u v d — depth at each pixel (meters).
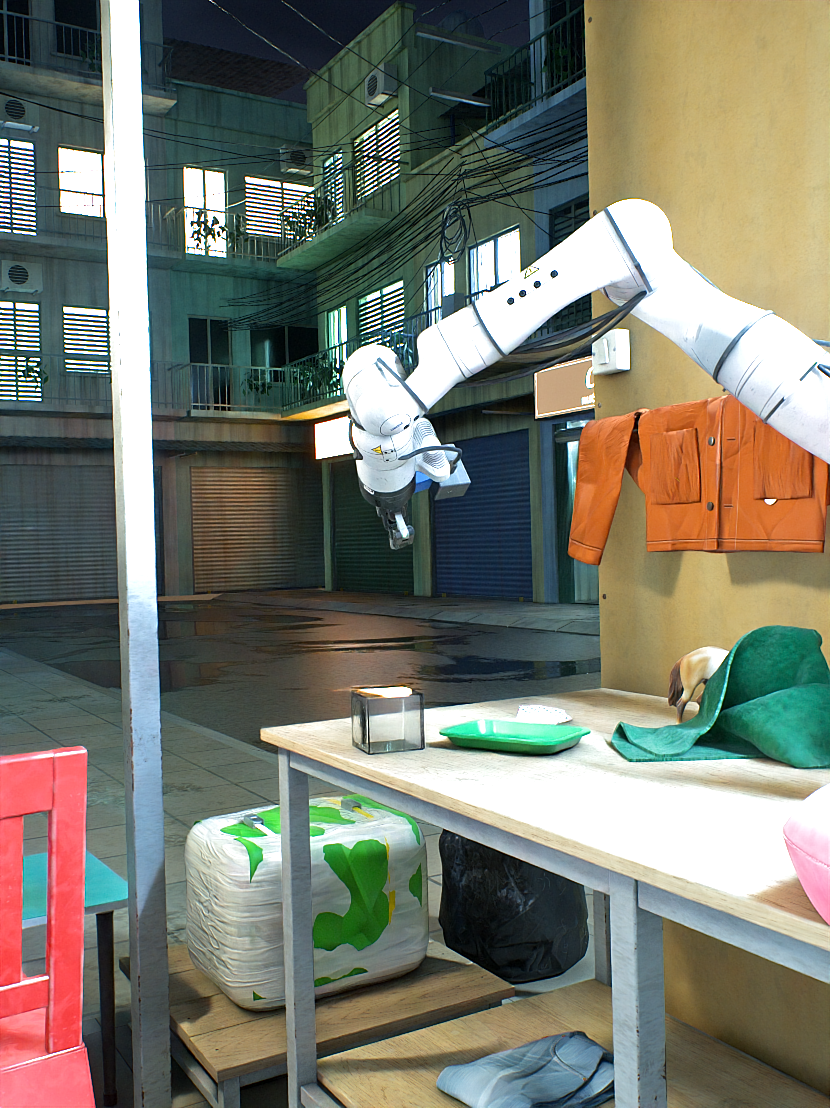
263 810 2.306
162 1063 1.743
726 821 1.054
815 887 0.743
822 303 1.579
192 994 2.142
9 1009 1.242
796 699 1.324
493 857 2.453
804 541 1.466
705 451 1.611
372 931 2.128
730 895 0.845
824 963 0.798
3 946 1.229
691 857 0.940
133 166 1.724
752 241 1.687
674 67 1.820
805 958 0.813
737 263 1.715
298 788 1.636
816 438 1.114
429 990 2.130
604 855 0.973
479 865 2.492
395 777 1.301
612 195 1.962
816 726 1.300
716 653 1.438
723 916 0.883
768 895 0.837
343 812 2.262
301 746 1.533
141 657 1.728
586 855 0.995
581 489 1.849
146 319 1.734
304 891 1.641
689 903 0.916
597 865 1.018
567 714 1.716
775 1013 1.694
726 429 1.576
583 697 1.893
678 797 1.156
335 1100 1.991
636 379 1.922
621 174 1.940
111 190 1.721
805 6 1.589
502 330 1.183
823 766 1.273
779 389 1.098
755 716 1.346
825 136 1.566
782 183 1.634
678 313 1.186
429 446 1.333
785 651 1.372
